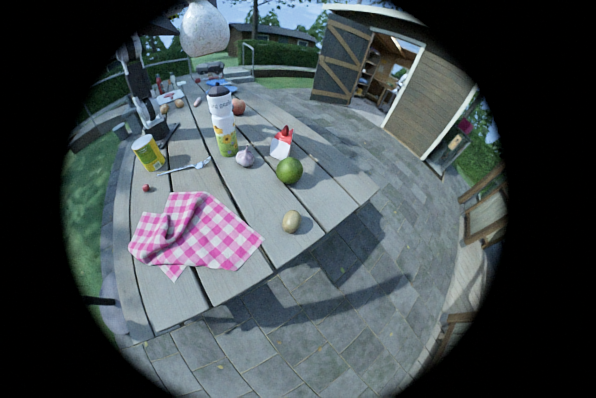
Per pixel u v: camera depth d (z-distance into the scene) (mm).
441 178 2112
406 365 494
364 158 1825
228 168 402
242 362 555
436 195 1697
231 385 442
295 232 318
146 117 340
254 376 506
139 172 355
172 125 507
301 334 702
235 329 676
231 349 595
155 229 263
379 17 1196
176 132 492
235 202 357
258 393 431
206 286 230
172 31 91
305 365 577
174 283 218
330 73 2382
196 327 632
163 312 180
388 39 2042
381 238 1154
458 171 2721
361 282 924
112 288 531
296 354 621
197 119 561
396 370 486
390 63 3140
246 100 726
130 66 188
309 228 328
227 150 405
